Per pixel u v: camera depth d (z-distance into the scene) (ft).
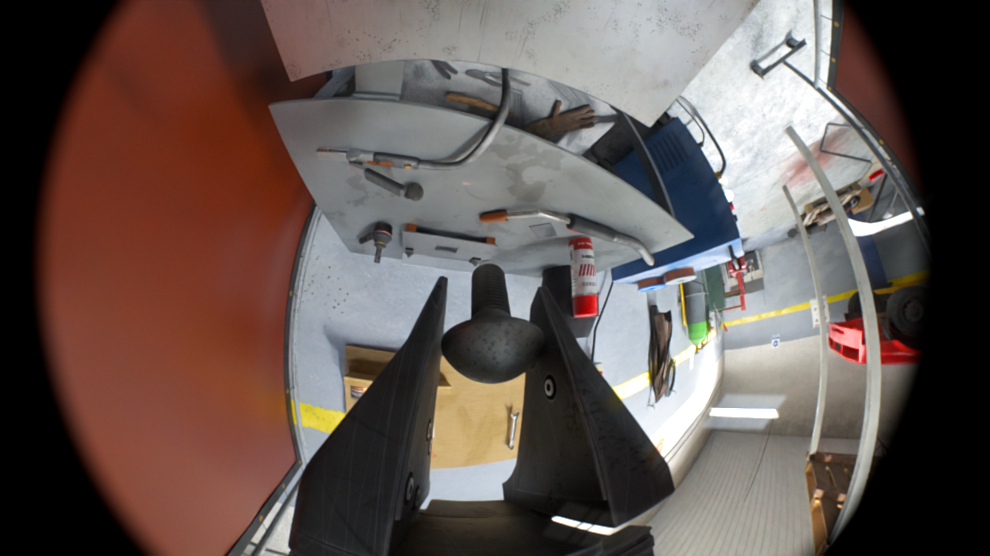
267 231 1.195
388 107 0.620
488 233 1.730
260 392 0.894
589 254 1.595
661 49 0.214
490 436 2.312
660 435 3.479
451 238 1.671
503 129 0.750
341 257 2.423
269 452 0.660
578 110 2.154
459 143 0.834
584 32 0.262
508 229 1.642
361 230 1.717
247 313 0.937
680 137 1.980
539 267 2.613
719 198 1.504
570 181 1.028
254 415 0.700
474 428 2.292
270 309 1.299
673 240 1.539
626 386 3.405
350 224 1.597
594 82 0.405
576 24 0.246
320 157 0.781
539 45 0.331
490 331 0.166
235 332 0.760
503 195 1.211
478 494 1.931
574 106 2.173
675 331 4.679
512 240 1.845
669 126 2.136
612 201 1.144
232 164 0.593
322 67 0.317
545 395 0.181
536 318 0.237
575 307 1.552
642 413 3.399
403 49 0.339
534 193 1.169
